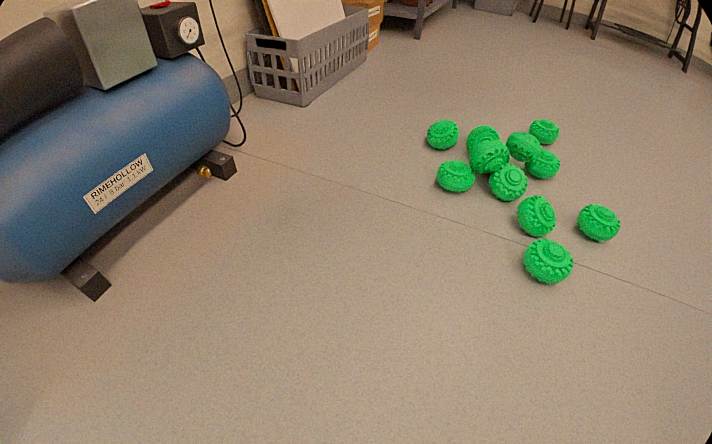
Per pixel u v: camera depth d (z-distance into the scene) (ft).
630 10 6.111
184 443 1.186
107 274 1.742
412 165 2.517
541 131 2.697
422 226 2.058
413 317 1.615
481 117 3.124
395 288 1.733
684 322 1.557
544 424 1.253
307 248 1.915
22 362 1.336
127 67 1.515
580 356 1.459
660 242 1.996
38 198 1.209
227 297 1.671
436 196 2.265
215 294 1.681
